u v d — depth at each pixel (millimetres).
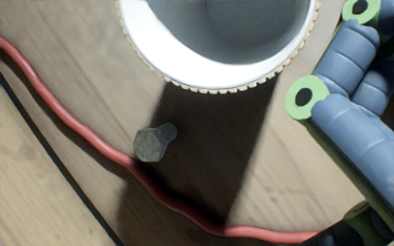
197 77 190
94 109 339
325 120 107
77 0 316
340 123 102
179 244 345
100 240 359
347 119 102
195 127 308
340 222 137
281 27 261
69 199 360
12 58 347
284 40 213
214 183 316
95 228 364
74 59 332
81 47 327
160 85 310
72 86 341
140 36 191
